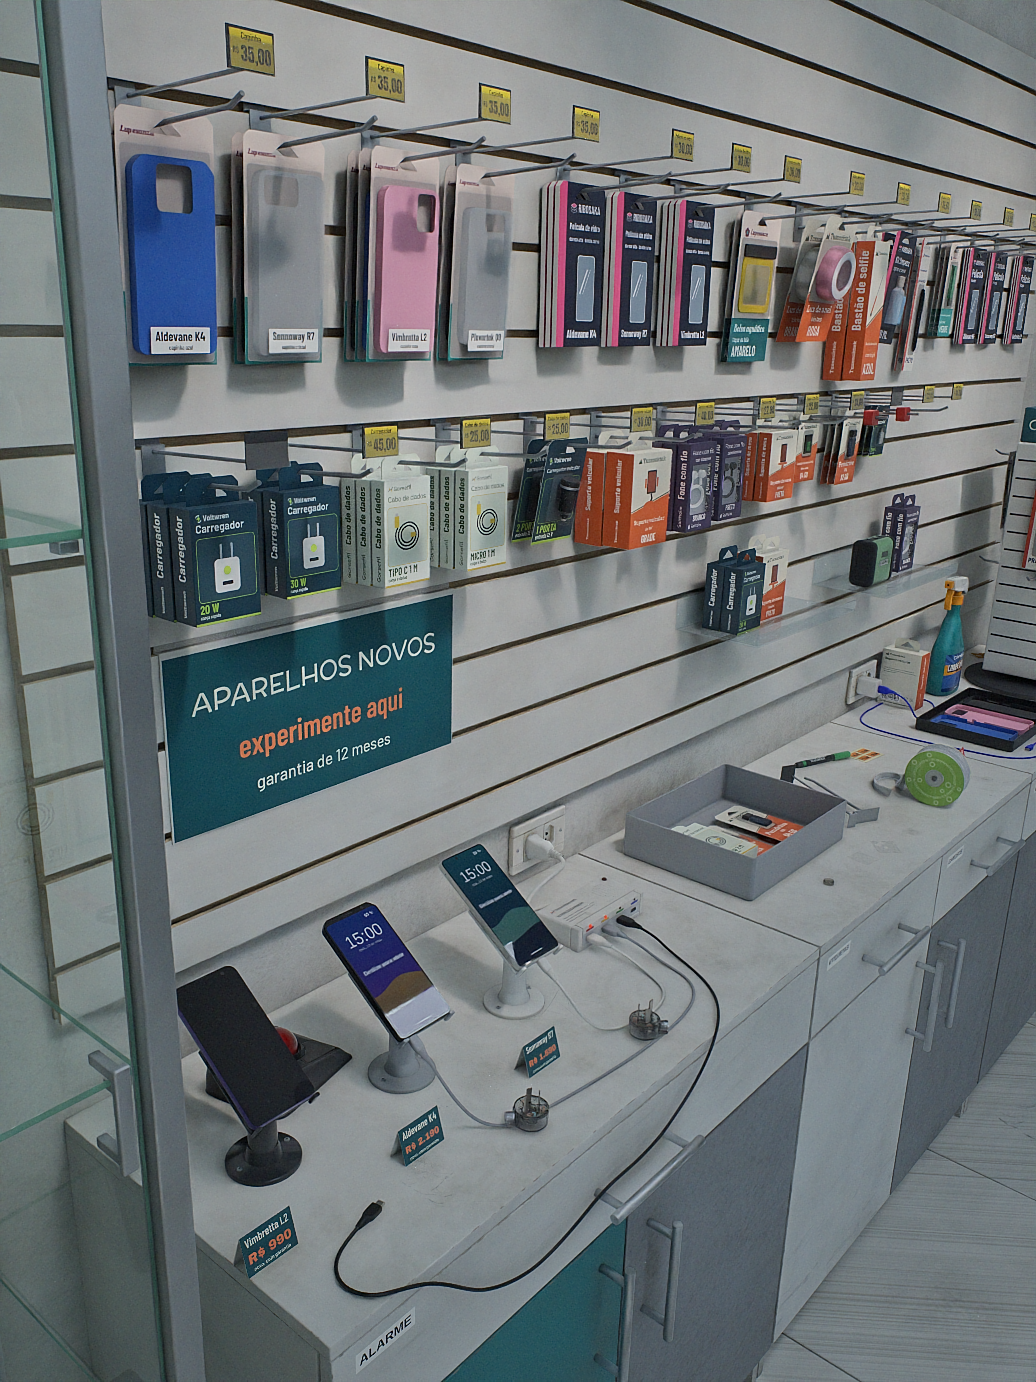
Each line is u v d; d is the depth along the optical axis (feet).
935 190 7.357
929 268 7.549
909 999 6.356
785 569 6.414
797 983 5.069
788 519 6.851
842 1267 6.756
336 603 4.307
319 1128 3.954
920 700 8.390
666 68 5.063
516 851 5.573
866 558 7.159
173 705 3.851
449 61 4.137
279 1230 3.420
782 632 7.121
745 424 6.238
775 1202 5.475
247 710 4.092
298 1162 3.772
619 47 4.802
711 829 5.979
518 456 4.291
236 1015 3.773
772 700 7.226
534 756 5.462
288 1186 3.690
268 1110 3.610
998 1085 8.408
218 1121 3.975
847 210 6.577
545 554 5.183
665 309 5.343
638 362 5.388
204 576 3.416
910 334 7.366
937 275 7.582
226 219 3.654
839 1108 5.873
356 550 4.203
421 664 4.718
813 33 5.885
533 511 4.970
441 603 4.727
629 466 4.999
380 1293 3.279
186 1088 4.137
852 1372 6.084
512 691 5.224
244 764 4.136
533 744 5.434
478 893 4.610
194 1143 3.868
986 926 7.226
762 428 6.264
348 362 4.096
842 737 7.791
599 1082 4.230
